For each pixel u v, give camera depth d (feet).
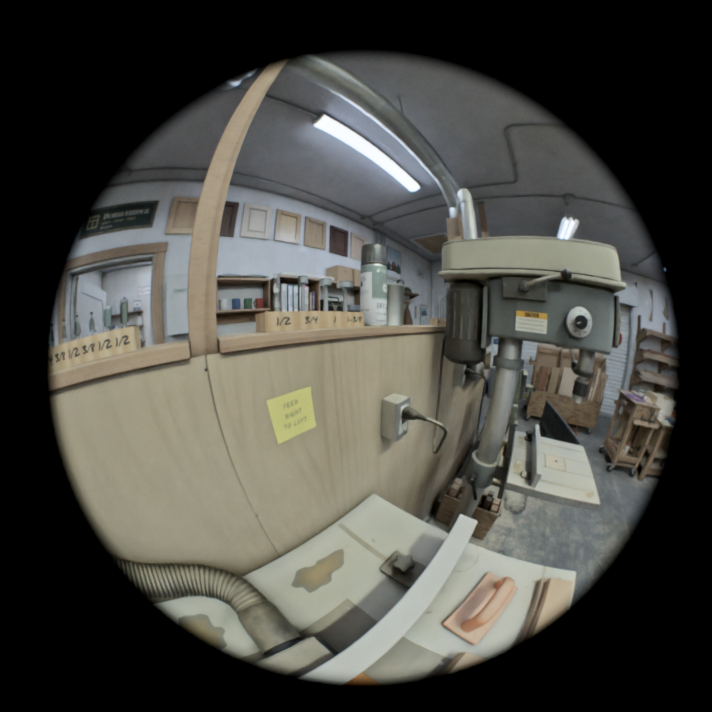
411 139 2.119
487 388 12.277
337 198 5.706
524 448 1.688
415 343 1.820
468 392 4.078
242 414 0.778
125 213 1.551
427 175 4.118
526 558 2.014
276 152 2.894
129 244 2.072
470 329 1.705
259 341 0.775
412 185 4.564
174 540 0.452
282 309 5.347
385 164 3.642
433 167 2.888
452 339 1.837
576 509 2.491
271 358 0.855
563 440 3.604
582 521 2.036
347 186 4.969
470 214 2.243
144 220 2.148
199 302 0.601
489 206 5.029
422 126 2.189
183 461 0.568
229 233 4.209
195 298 0.584
